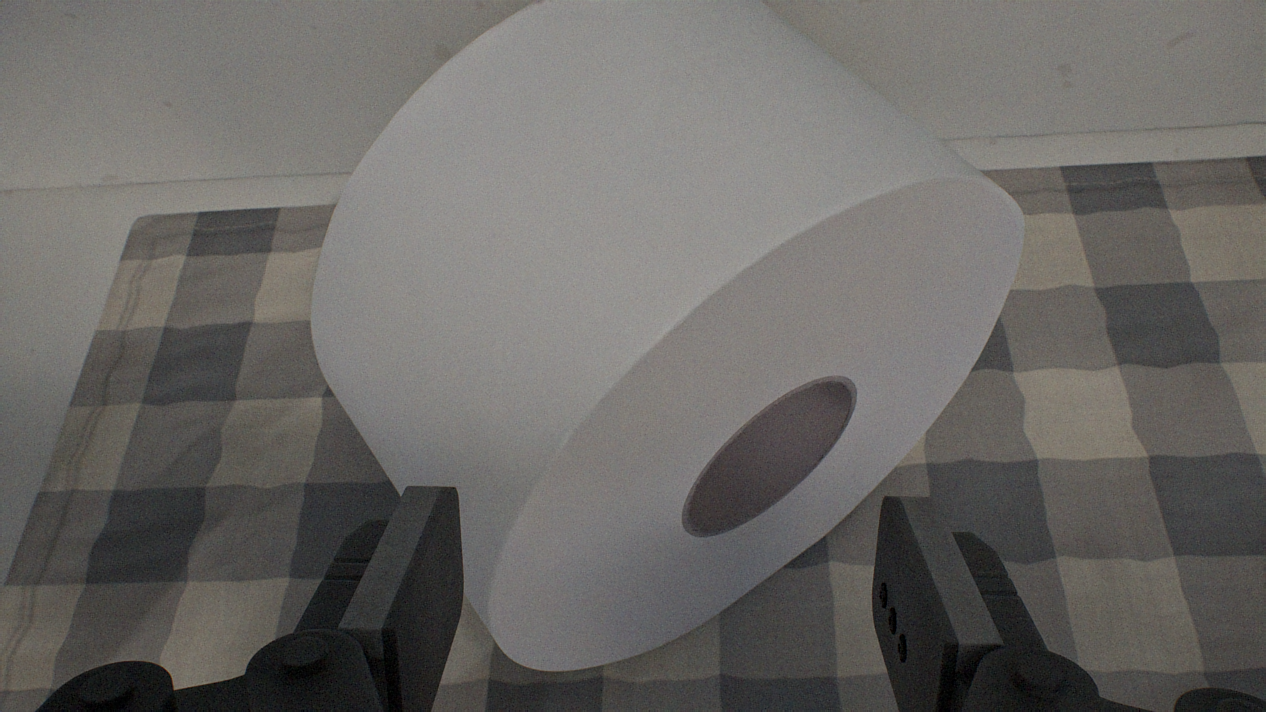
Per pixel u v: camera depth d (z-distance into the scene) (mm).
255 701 107
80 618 287
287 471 307
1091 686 111
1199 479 282
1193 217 330
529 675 268
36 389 332
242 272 350
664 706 261
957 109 344
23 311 350
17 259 363
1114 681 255
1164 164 343
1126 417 294
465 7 313
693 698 261
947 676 121
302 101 344
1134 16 313
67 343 341
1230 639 258
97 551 298
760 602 273
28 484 313
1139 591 267
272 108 346
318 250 353
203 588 289
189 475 309
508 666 270
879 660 262
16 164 369
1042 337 311
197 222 365
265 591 287
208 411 321
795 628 269
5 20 318
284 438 313
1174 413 293
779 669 263
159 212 370
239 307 342
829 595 272
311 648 113
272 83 338
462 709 264
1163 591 266
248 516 300
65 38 323
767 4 311
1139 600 265
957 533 149
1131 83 335
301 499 301
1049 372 304
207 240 360
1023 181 344
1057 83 335
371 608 124
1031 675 110
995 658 115
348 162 367
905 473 290
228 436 315
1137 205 335
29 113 349
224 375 328
